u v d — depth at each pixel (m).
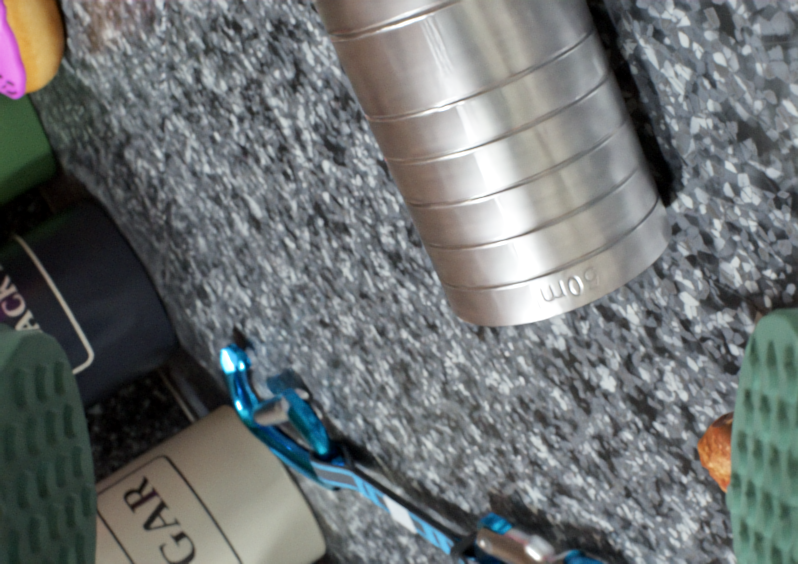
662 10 0.164
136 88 0.414
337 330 0.368
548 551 0.299
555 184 0.165
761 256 0.176
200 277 0.482
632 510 0.261
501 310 0.175
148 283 0.568
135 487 0.530
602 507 0.274
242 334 0.474
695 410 0.216
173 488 0.528
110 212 0.571
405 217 0.279
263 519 0.532
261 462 0.538
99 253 0.562
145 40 0.375
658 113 0.178
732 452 0.096
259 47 0.297
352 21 0.161
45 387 0.085
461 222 0.170
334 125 0.284
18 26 0.426
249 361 0.465
